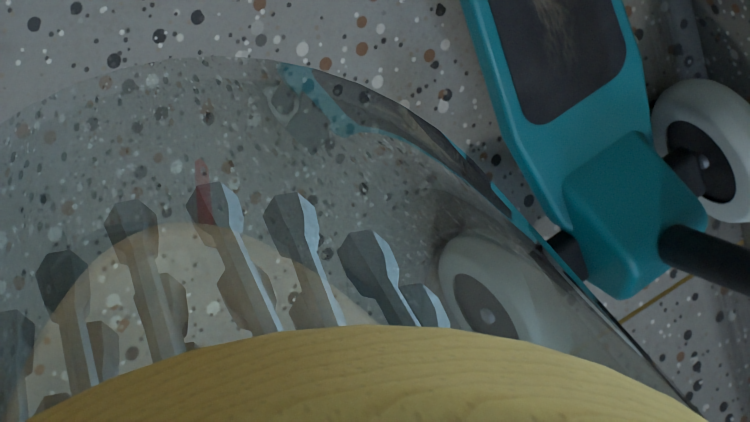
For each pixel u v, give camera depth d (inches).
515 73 54.10
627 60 56.25
